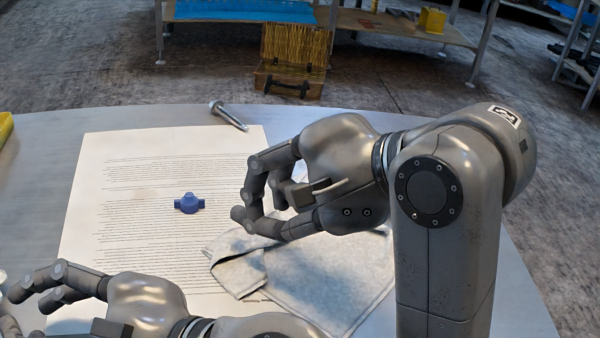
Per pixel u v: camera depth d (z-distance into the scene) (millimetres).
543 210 2123
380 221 427
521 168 291
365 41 3301
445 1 4493
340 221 428
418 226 299
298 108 827
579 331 1670
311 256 597
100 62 2909
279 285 566
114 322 362
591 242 2008
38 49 3118
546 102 2976
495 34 3905
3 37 3352
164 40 3144
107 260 588
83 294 473
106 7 3707
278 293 559
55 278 427
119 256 592
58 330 525
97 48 3072
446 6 4342
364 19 2839
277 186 527
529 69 3385
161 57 2842
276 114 810
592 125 2858
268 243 591
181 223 629
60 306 493
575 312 1729
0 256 592
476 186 259
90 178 687
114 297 386
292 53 2626
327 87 2726
